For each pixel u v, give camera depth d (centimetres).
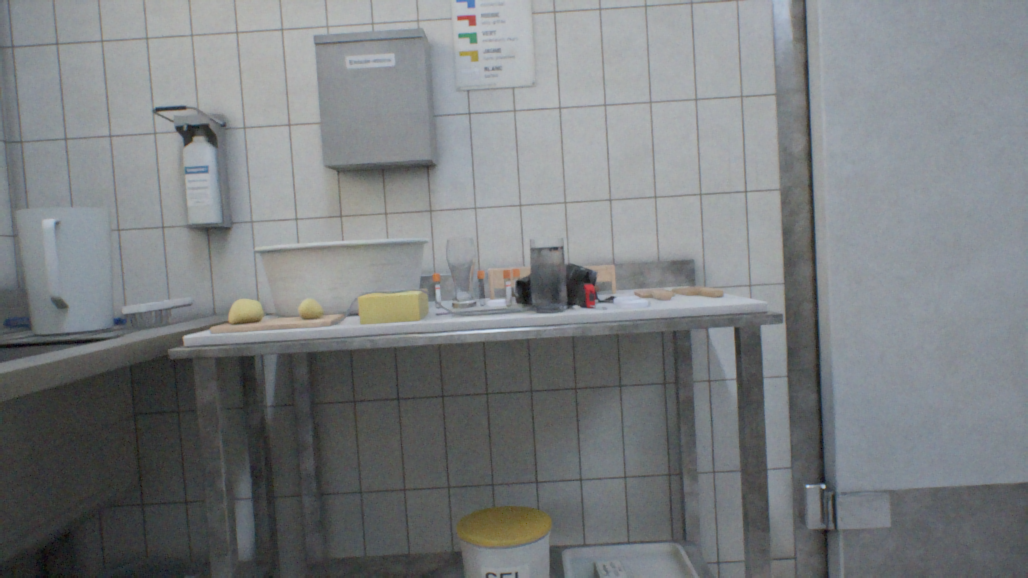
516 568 152.9
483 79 193.7
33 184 196.6
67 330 158.3
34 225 155.5
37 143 196.0
